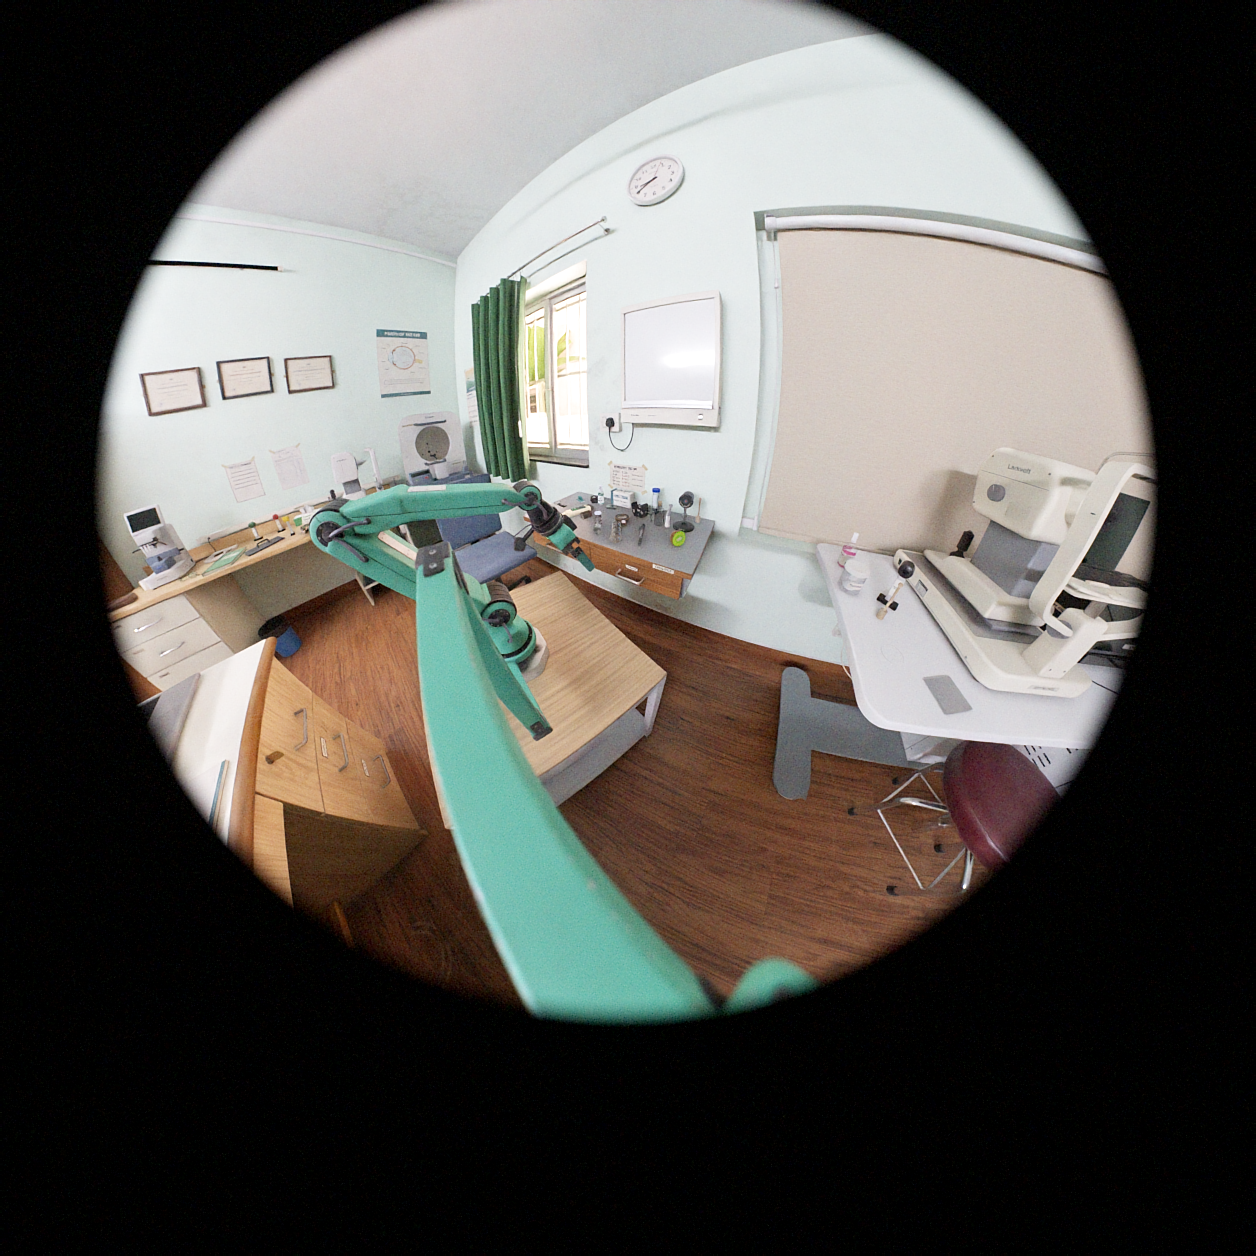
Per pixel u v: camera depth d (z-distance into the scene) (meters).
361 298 0.858
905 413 0.476
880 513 0.609
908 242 0.253
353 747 0.266
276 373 0.546
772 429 0.735
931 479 0.465
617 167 0.550
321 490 0.963
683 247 0.622
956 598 0.243
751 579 0.920
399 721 0.546
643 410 0.868
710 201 0.491
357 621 0.963
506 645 0.416
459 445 1.701
